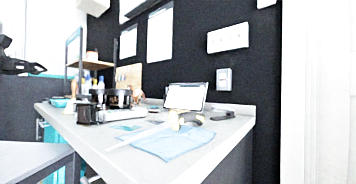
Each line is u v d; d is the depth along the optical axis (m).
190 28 0.883
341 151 0.555
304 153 0.521
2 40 0.443
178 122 0.335
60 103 0.780
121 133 0.334
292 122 0.531
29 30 1.734
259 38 0.629
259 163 0.618
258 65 0.630
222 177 0.315
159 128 0.310
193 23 0.869
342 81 0.558
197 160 0.208
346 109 0.549
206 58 0.805
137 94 0.929
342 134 0.554
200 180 0.208
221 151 0.279
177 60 0.948
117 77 1.437
